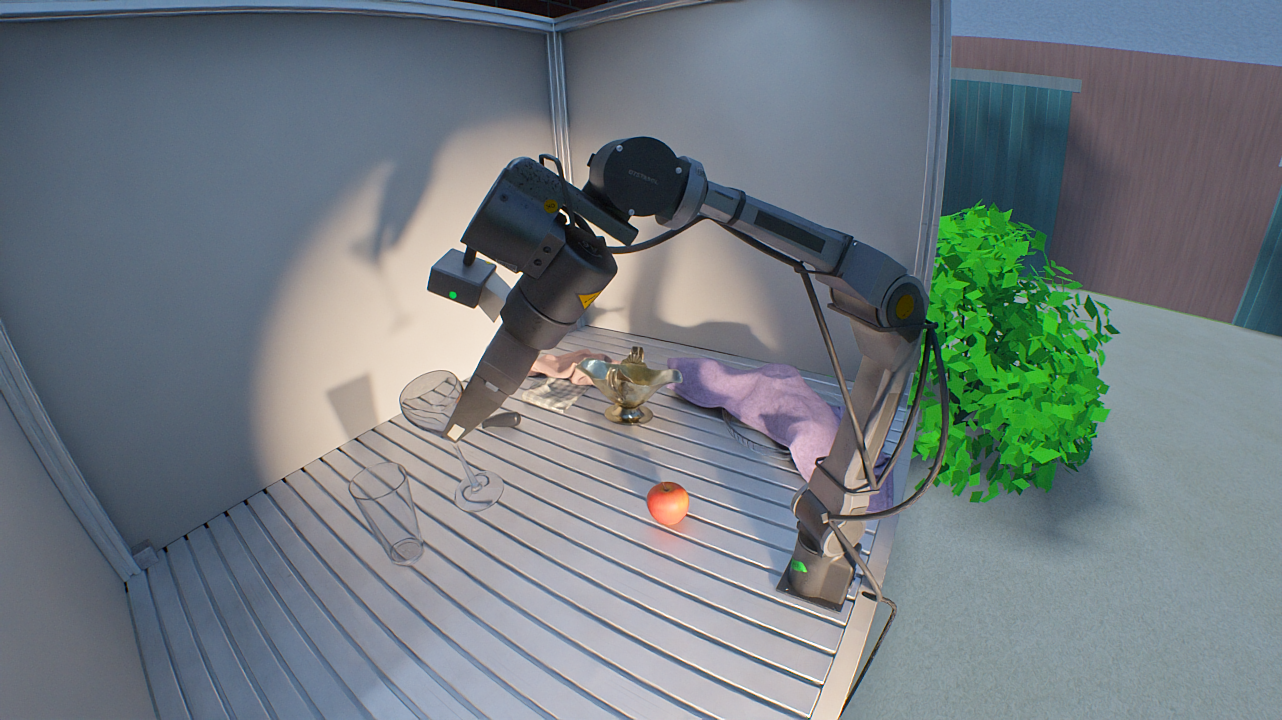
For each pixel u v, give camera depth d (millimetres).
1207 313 3806
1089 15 3612
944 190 5425
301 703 460
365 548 714
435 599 626
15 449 396
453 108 1026
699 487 827
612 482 855
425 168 1016
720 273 1240
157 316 625
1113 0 3538
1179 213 3682
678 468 880
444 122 1019
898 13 736
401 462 935
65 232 471
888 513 432
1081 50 3691
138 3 433
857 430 478
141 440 632
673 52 1045
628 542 736
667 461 902
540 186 306
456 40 969
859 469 504
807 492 575
